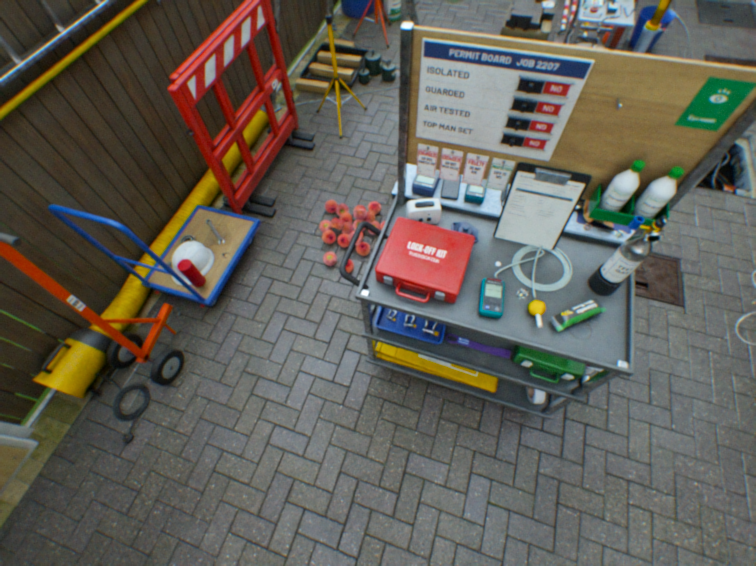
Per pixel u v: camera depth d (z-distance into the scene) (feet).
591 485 5.847
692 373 6.632
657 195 3.579
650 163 3.590
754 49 11.280
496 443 6.208
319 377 6.911
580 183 3.980
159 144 7.802
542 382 5.013
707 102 3.022
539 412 5.810
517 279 4.496
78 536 5.824
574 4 12.820
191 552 5.653
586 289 4.388
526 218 4.476
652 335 7.009
